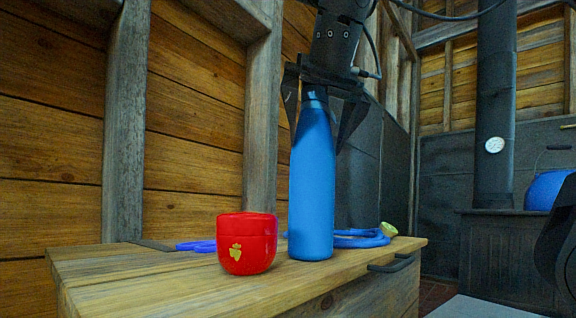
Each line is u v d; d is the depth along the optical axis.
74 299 0.161
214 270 0.255
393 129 1.645
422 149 1.994
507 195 0.941
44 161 0.451
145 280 0.210
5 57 0.402
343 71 0.281
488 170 0.964
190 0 0.636
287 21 0.997
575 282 0.122
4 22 0.398
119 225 0.449
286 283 0.219
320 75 0.268
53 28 0.450
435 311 0.327
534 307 0.775
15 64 0.413
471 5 1.933
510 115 0.937
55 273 0.231
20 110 0.421
